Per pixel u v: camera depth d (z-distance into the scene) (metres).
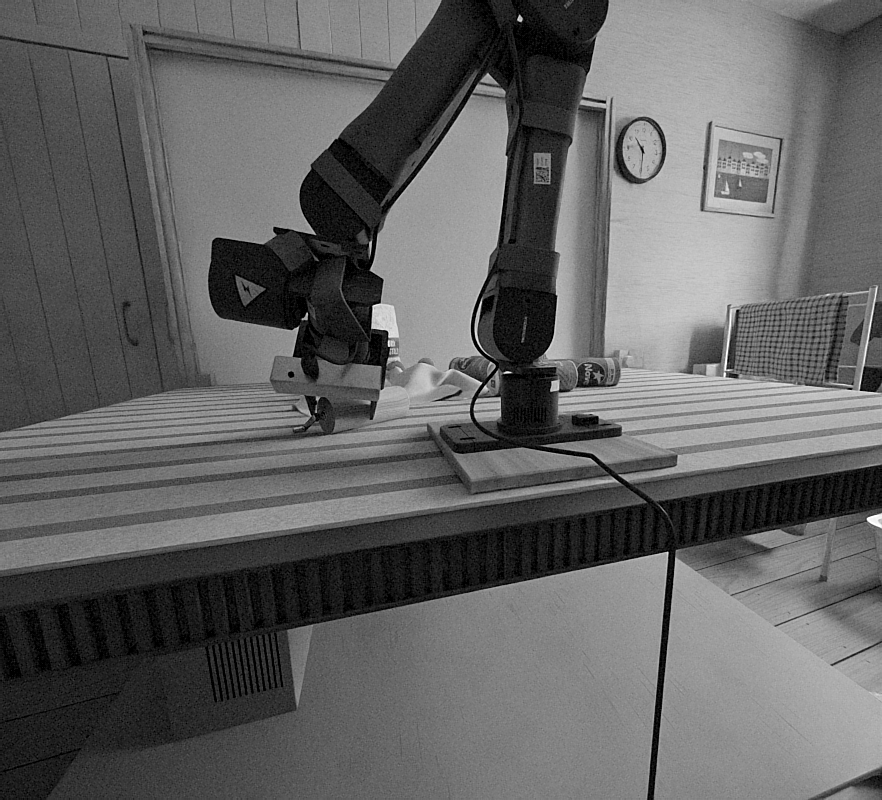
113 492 0.286
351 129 0.274
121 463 0.358
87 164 1.038
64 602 0.170
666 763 0.554
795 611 1.126
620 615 0.848
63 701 0.905
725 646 0.756
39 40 0.966
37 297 1.051
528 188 0.309
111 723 0.637
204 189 0.985
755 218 1.836
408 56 0.277
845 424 0.425
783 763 0.549
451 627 0.827
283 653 0.626
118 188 1.067
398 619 0.856
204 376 1.026
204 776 0.554
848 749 0.565
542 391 0.338
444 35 0.277
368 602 0.214
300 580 0.201
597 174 1.248
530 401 0.339
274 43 1.125
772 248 1.905
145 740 0.608
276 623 0.199
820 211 1.966
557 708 0.640
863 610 1.122
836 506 0.301
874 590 1.206
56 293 1.062
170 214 0.945
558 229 1.254
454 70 0.283
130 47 0.870
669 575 0.215
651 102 1.552
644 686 0.676
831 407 0.519
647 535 0.255
